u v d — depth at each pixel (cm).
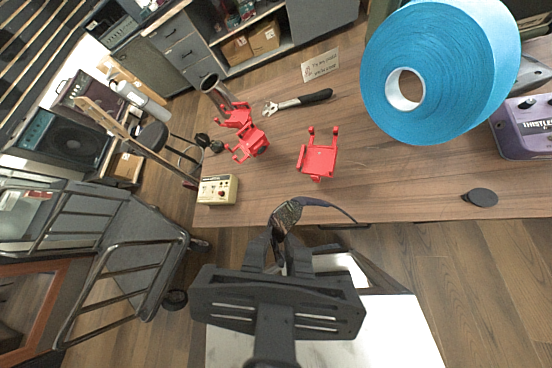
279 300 11.8
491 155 29.0
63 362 156.5
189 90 242.0
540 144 24.3
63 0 168.8
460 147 31.1
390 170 34.5
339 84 47.3
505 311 66.7
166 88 231.7
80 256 181.1
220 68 187.2
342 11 139.8
